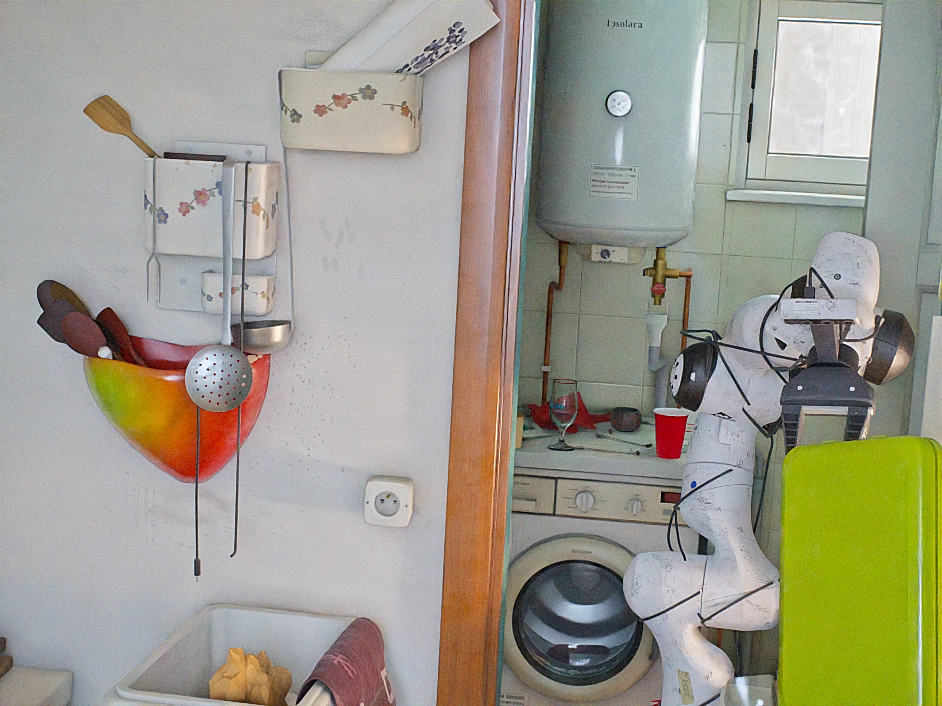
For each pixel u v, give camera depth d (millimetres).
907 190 2781
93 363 2271
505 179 2203
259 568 2352
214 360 2211
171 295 2300
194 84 2251
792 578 1745
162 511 2358
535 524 4002
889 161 2777
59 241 2313
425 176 2229
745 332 2232
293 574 2347
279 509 2334
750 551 2365
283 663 2306
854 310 1778
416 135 2176
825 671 1683
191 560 2364
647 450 4017
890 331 1986
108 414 2289
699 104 4076
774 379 2365
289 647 2302
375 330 2273
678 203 4044
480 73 2182
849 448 1699
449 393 2273
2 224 2320
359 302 2269
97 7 2252
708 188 4388
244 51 2234
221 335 2304
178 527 2358
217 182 2181
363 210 2248
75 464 2364
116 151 2281
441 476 2294
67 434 2358
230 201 2174
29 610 2410
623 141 3955
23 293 2333
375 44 2102
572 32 3975
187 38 2242
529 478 3982
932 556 1602
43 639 2415
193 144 2260
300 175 2252
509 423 2270
